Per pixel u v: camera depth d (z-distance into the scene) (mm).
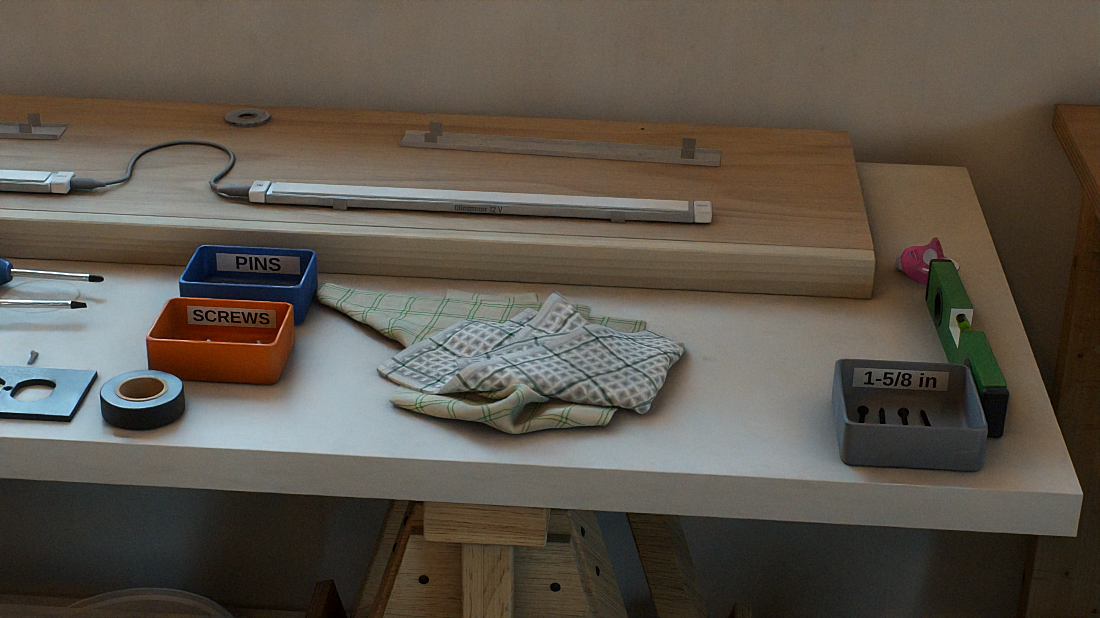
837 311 1535
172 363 1396
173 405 1343
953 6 1793
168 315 1448
